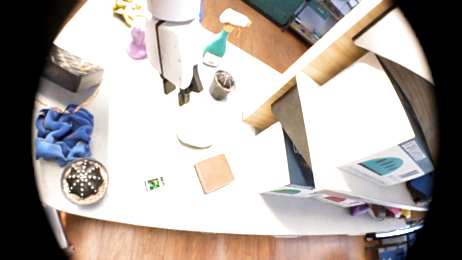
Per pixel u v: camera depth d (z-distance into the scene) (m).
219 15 2.571
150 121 0.499
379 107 0.325
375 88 0.342
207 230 0.467
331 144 0.401
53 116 0.340
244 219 0.538
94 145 0.399
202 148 0.556
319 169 0.349
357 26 0.355
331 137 0.406
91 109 0.423
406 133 0.270
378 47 0.318
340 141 0.383
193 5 0.220
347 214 0.842
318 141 0.382
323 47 0.417
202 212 0.479
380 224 1.008
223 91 0.610
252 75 0.853
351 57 0.425
